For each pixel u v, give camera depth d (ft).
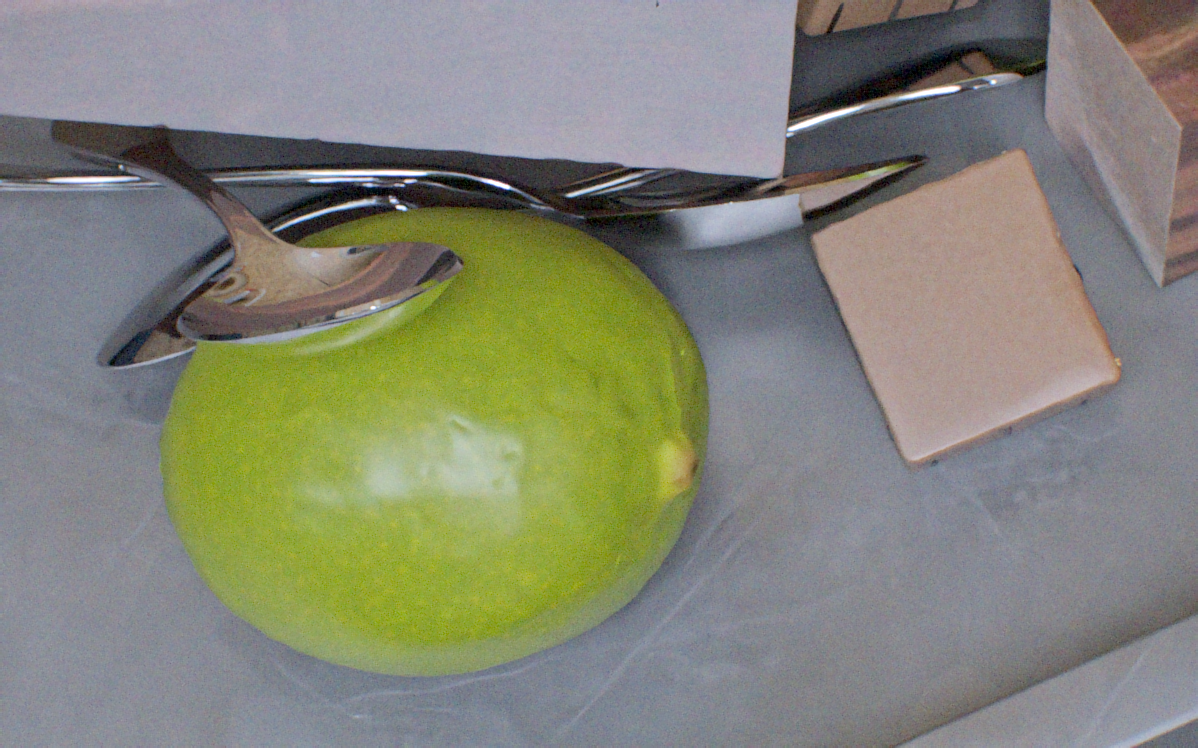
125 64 1.387
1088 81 1.424
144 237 1.529
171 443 1.332
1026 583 1.411
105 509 1.468
